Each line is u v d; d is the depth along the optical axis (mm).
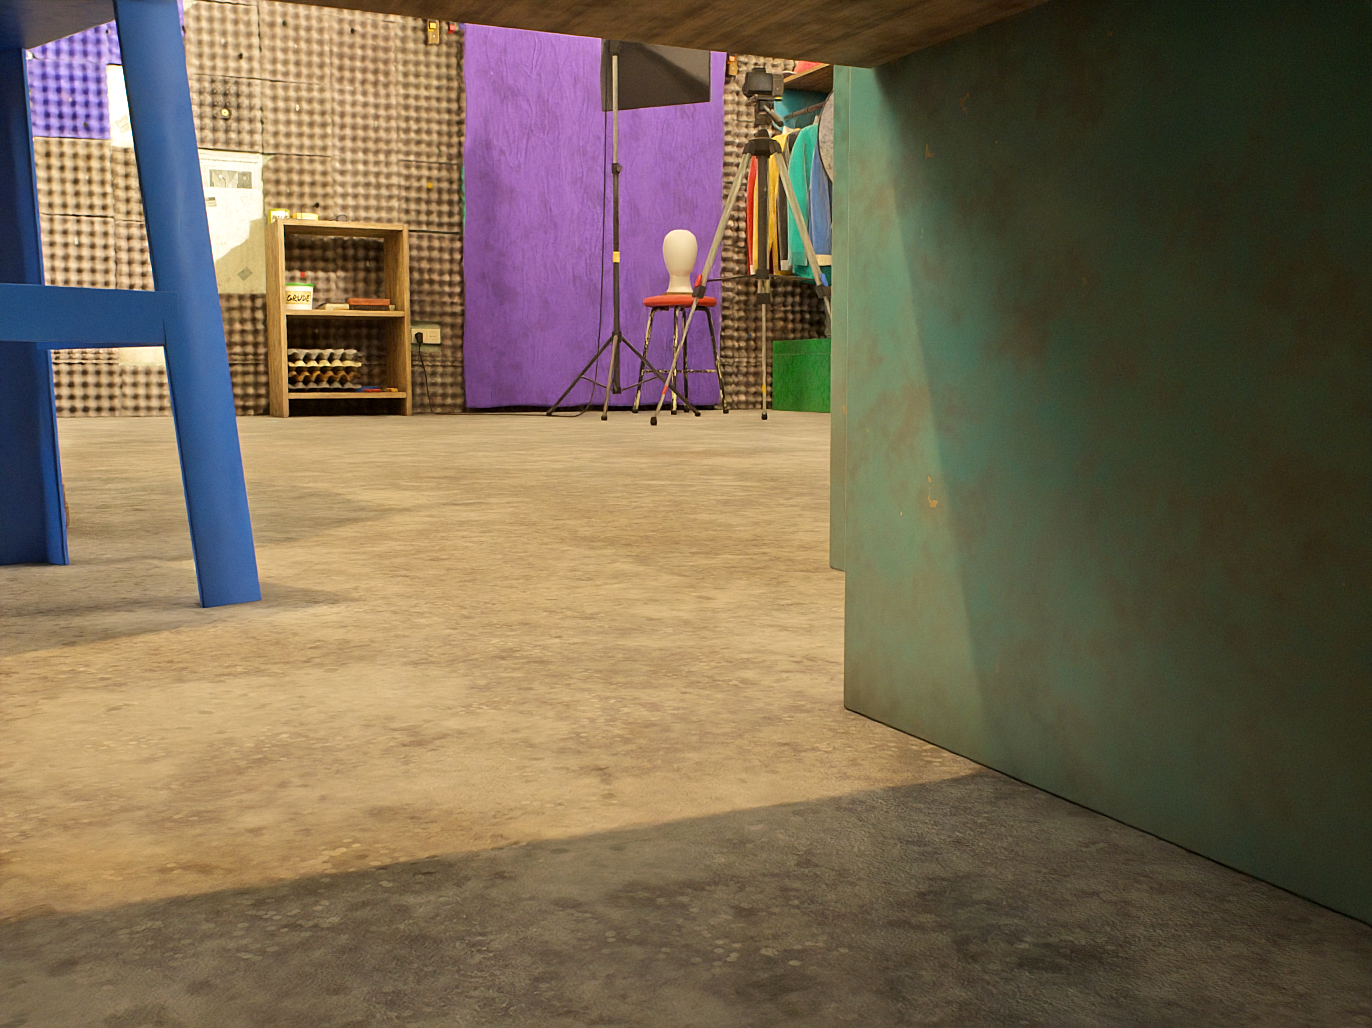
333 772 553
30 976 365
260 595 984
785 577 1092
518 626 878
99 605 960
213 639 835
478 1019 340
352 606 955
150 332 923
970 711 566
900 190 597
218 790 529
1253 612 430
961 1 502
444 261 6141
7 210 1131
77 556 1225
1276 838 425
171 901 417
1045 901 416
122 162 5543
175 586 1048
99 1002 350
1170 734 464
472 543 1318
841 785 535
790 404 6509
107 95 5516
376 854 458
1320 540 406
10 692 695
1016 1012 344
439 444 3281
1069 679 510
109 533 1406
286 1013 343
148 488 1980
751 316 6805
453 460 2644
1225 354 436
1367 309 388
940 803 512
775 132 6800
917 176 585
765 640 830
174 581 1074
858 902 416
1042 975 365
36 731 618
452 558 1209
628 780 542
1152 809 473
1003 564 542
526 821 492
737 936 390
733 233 6734
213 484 956
